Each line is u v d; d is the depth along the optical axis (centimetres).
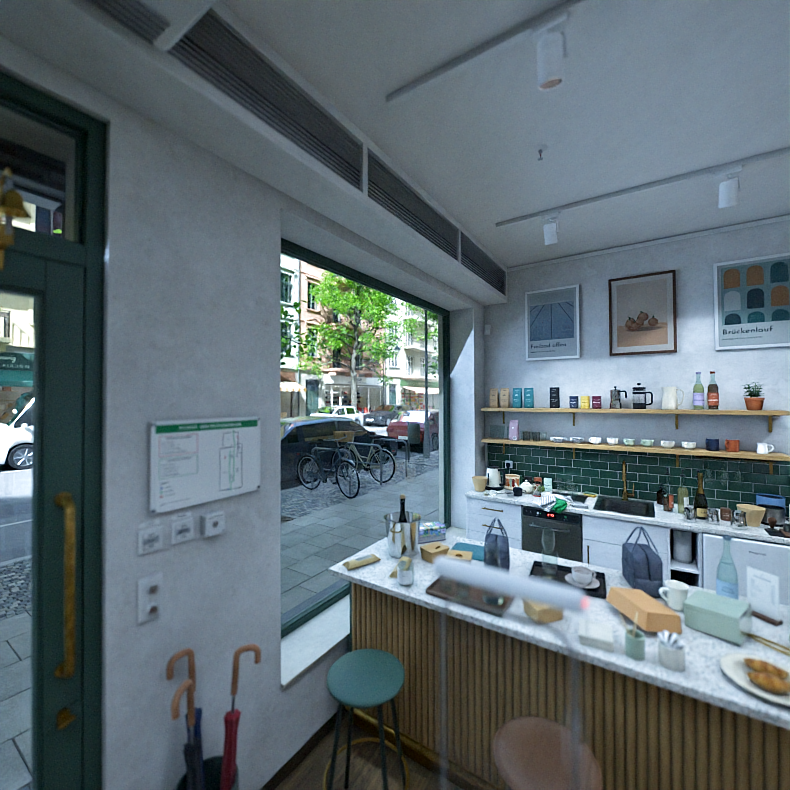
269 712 172.4
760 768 117.7
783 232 282.3
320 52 148.6
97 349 122.4
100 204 123.4
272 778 172.9
